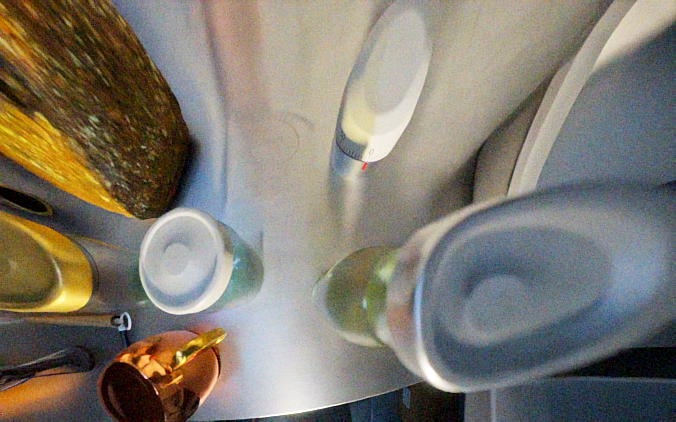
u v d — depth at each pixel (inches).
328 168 6.42
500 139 5.46
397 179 6.34
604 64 5.55
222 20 5.81
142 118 4.75
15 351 8.48
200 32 5.88
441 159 6.12
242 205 6.83
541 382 7.58
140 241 7.19
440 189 6.30
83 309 7.93
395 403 36.00
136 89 4.63
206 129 6.26
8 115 4.25
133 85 4.59
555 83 4.68
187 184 6.69
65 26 4.10
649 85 5.79
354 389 7.95
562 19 5.68
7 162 6.91
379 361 7.69
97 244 7.29
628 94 5.80
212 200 6.81
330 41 5.73
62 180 4.96
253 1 5.72
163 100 5.00
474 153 6.07
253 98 6.02
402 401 33.63
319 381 7.94
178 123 5.46
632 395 7.52
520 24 5.67
